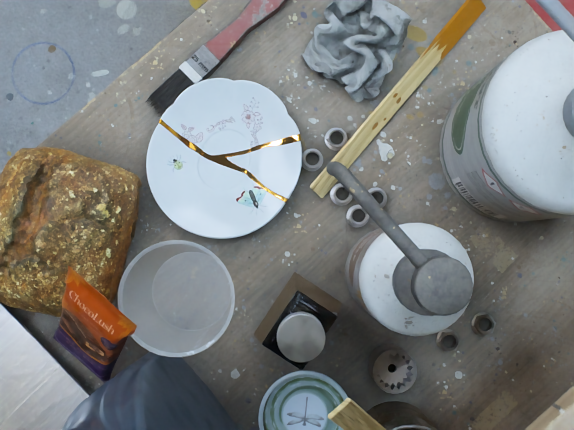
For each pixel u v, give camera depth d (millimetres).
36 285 748
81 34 1739
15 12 1740
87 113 829
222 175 821
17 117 1731
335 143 830
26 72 1735
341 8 817
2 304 803
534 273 827
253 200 817
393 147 831
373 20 818
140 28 1741
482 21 837
